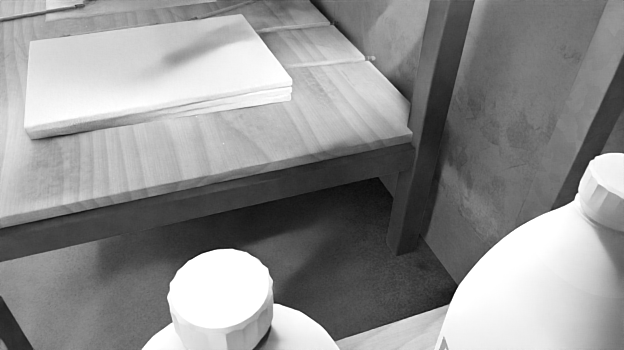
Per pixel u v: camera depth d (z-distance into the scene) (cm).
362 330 75.8
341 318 77.4
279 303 79.3
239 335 19.6
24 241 58.5
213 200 65.0
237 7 108.5
